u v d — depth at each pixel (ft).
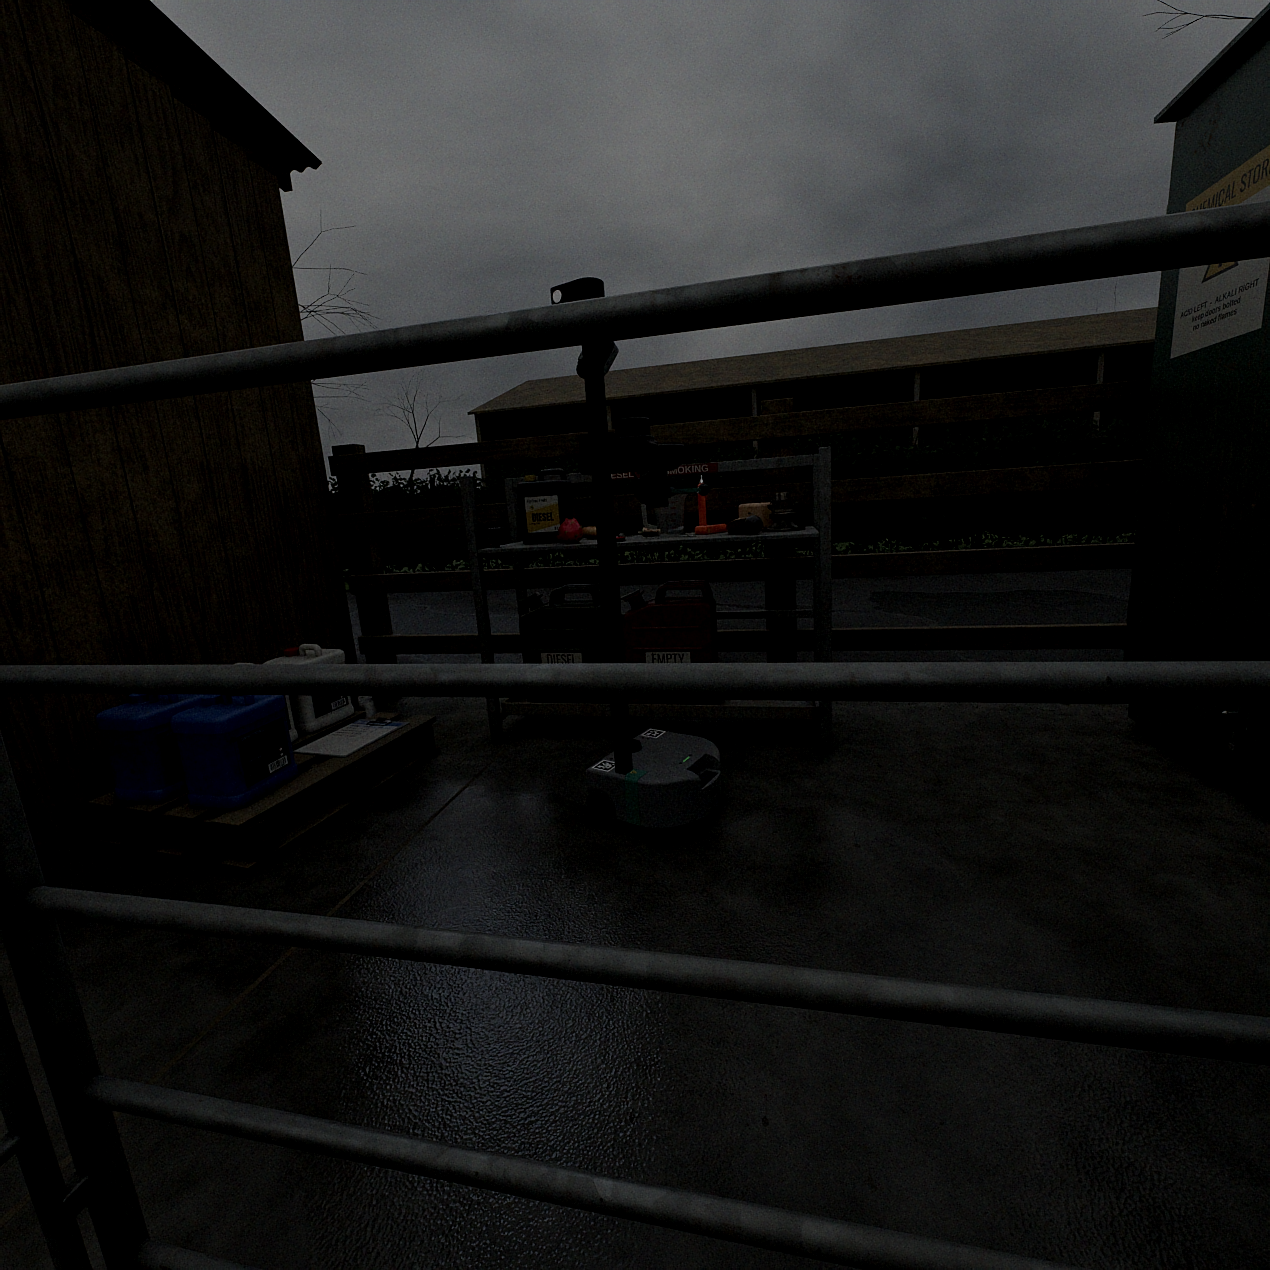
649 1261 2.367
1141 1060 3.041
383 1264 2.413
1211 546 5.455
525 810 5.964
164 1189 2.741
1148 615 6.413
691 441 7.910
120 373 1.405
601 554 5.069
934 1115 2.842
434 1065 3.270
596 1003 3.606
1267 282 4.779
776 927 4.137
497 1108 3.012
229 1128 1.898
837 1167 2.652
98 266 6.211
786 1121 2.859
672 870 4.847
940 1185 2.558
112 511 6.301
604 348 5.147
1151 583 6.350
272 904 4.749
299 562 8.733
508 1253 2.422
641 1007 3.556
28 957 1.925
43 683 1.660
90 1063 2.076
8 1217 2.669
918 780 6.047
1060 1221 2.408
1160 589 6.201
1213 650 5.455
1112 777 5.855
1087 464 6.999
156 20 6.635
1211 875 4.371
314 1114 3.043
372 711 9.332
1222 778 5.703
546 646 7.778
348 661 9.688
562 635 7.688
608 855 5.111
